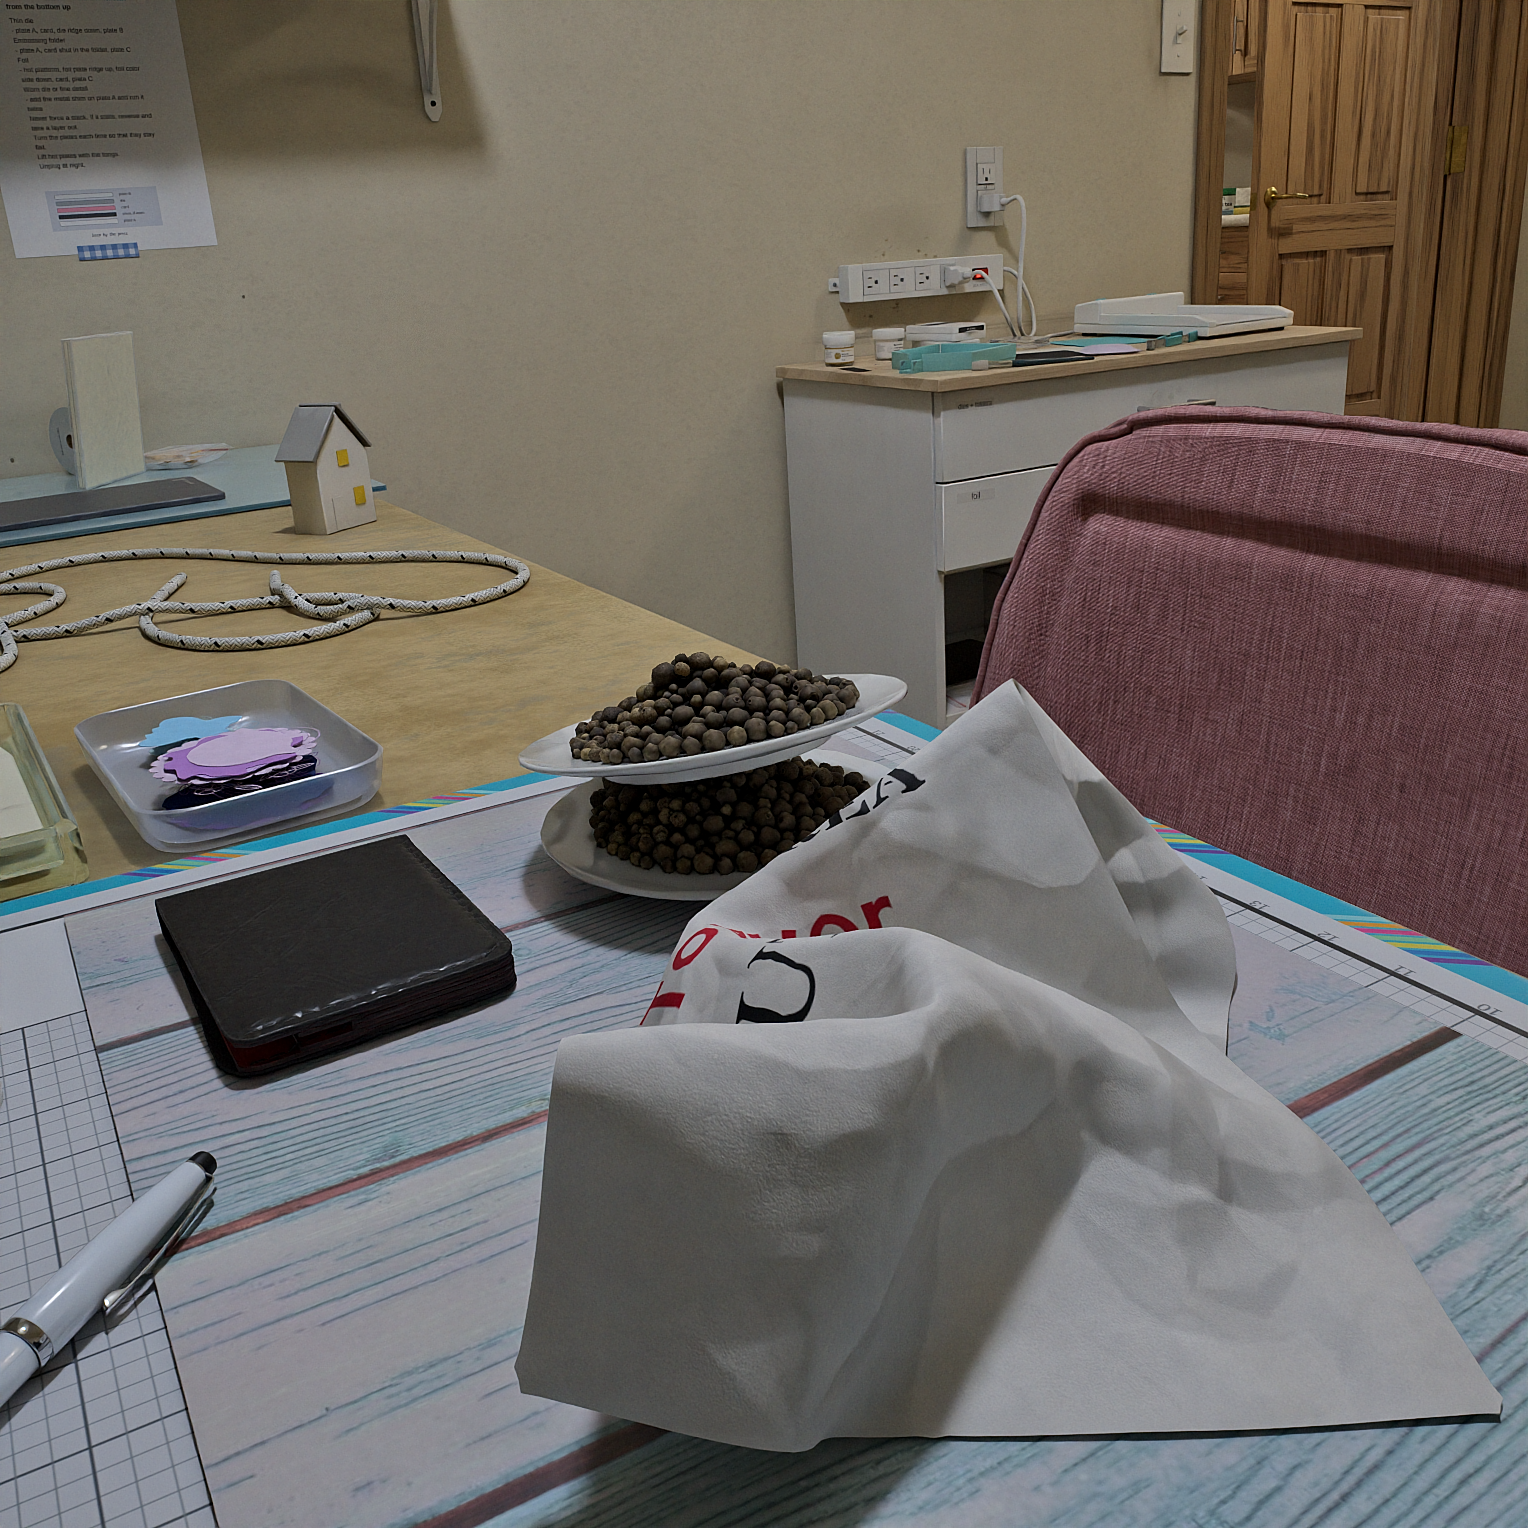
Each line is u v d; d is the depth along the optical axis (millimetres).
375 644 800
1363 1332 252
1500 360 2885
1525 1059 339
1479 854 634
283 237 1649
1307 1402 240
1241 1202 279
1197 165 2333
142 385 1615
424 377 1780
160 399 1629
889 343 1979
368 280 1713
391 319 1739
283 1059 363
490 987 391
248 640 802
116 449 1474
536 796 537
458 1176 318
